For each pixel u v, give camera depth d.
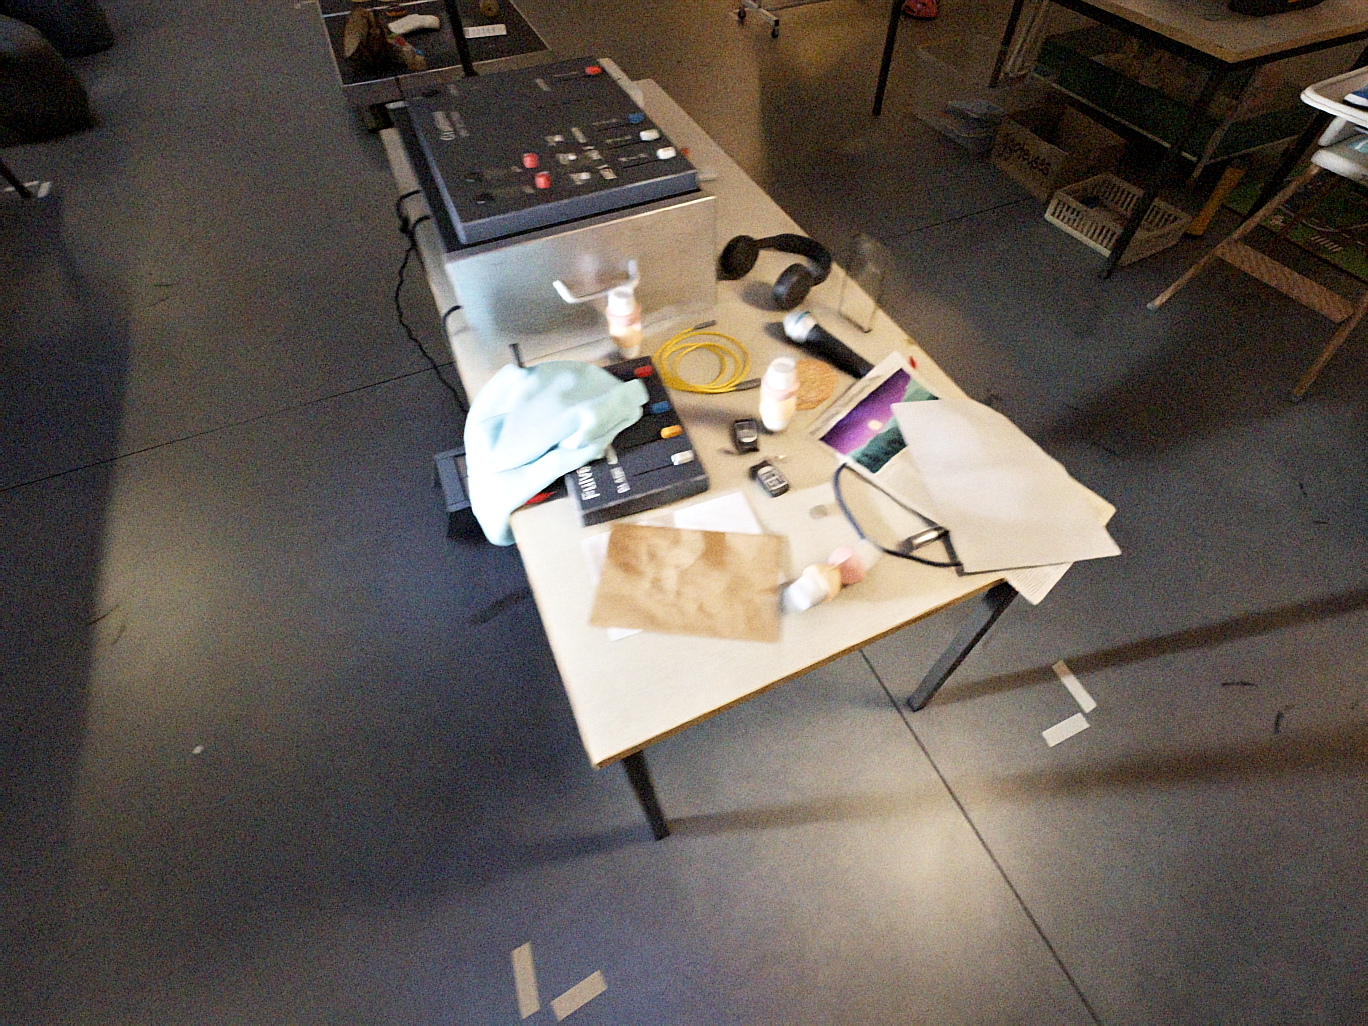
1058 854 1.265
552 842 1.284
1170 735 1.398
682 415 0.959
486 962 1.169
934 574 0.795
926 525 0.838
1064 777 1.349
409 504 1.784
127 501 1.798
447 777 1.358
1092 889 1.229
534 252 0.891
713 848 1.275
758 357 1.034
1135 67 2.801
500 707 1.446
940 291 2.337
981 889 1.231
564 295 0.940
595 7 4.120
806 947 1.179
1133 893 1.225
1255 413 1.965
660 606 0.768
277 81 3.476
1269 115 2.637
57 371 2.118
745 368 1.013
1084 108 3.210
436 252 1.216
